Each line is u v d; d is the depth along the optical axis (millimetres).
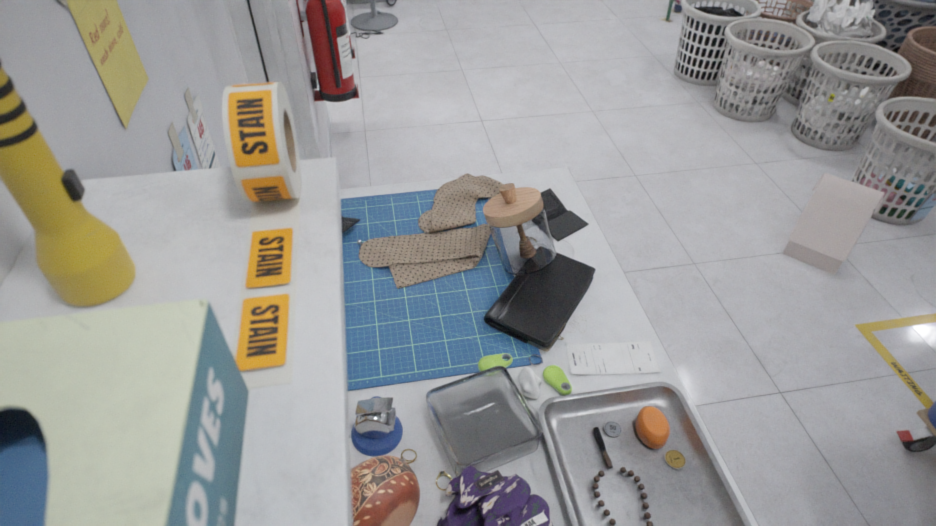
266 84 351
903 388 1878
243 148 335
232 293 325
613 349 869
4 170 263
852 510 1591
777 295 2173
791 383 1890
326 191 394
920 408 1825
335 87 2298
